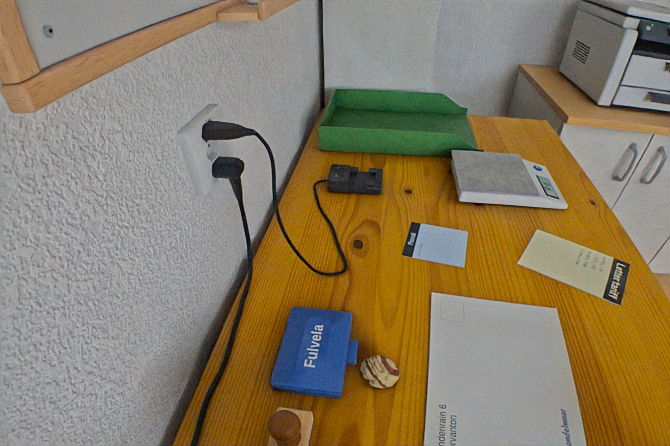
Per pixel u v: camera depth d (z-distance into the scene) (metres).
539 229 0.614
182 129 0.365
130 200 0.301
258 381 0.411
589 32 1.110
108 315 0.284
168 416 0.386
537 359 0.422
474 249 0.578
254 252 0.636
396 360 0.430
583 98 1.127
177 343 0.399
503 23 1.355
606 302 0.488
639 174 1.112
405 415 0.378
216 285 0.491
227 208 0.504
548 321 0.464
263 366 0.425
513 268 0.544
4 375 0.190
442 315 0.476
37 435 0.212
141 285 0.326
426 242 0.590
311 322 0.450
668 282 1.434
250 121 0.557
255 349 0.443
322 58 1.087
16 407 0.197
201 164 0.392
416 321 0.473
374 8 0.893
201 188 0.405
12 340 0.197
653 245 1.297
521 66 1.405
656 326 0.452
